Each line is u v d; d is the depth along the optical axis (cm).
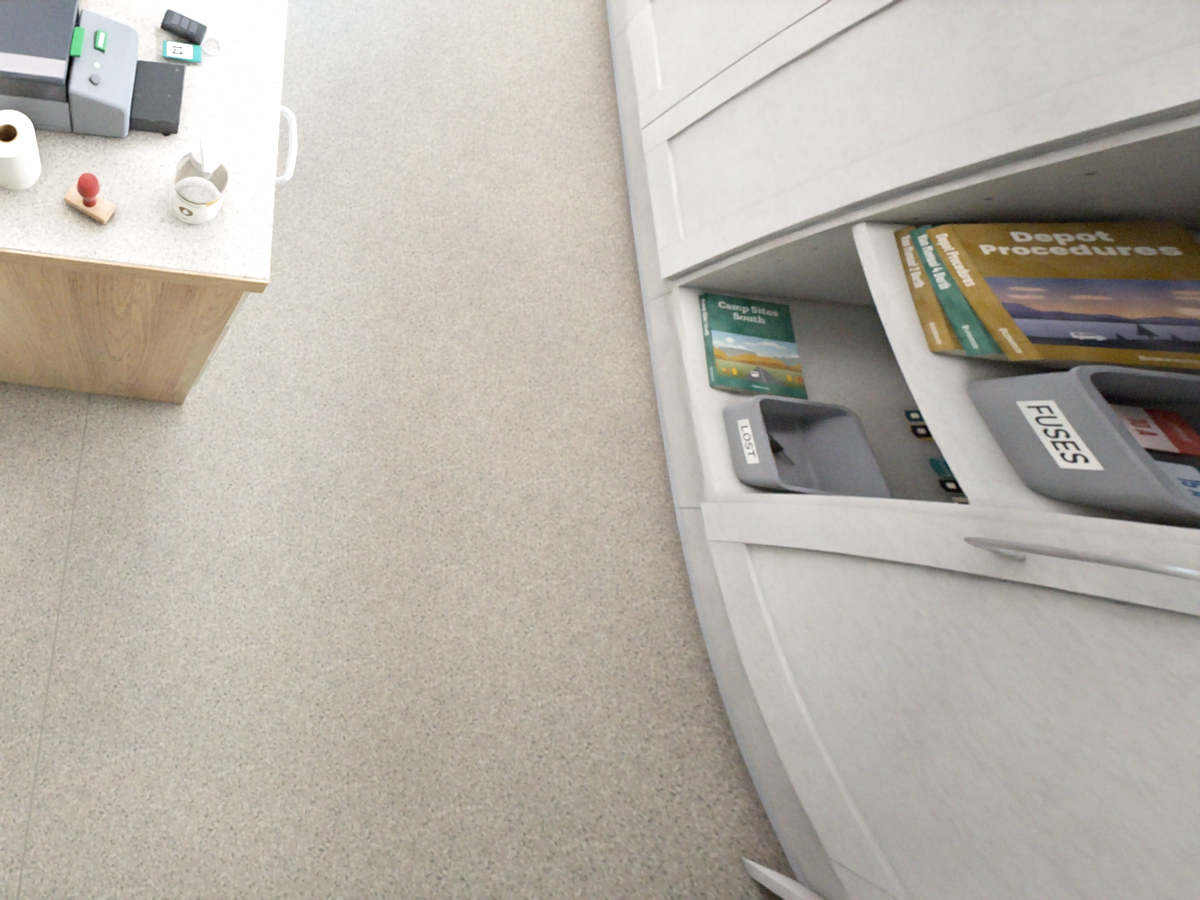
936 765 122.1
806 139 140.7
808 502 134.0
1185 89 109.7
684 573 160.7
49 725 148.5
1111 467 113.1
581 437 170.2
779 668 136.2
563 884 142.7
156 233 86.5
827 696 131.3
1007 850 118.9
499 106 201.3
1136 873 112.0
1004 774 117.4
